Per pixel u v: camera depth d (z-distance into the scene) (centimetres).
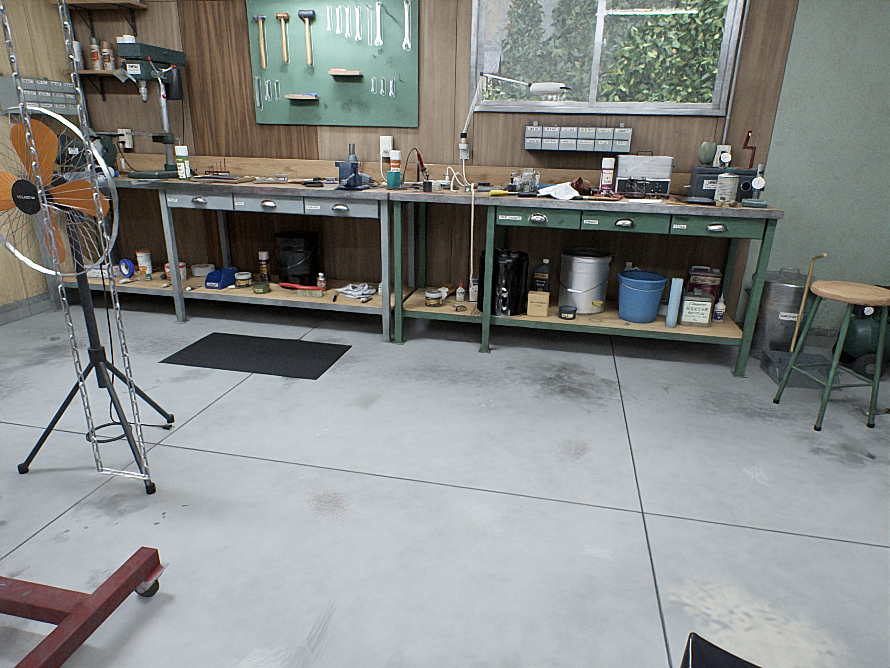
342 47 345.6
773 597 155.6
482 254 321.5
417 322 373.7
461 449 224.7
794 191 322.9
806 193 322.0
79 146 349.3
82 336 333.9
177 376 283.7
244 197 324.0
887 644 141.9
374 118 355.5
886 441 239.0
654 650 138.6
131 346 320.7
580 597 154.0
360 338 342.2
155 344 324.5
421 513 186.3
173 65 344.3
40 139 167.6
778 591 157.8
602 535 178.2
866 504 196.8
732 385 289.8
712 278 332.5
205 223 404.5
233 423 240.0
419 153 325.6
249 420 242.8
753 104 313.2
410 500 192.7
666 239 345.2
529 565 164.9
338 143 366.7
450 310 333.3
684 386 287.2
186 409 250.8
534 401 266.8
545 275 350.6
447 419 247.9
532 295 322.5
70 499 188.7
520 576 160.7
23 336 331.5
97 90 388.2
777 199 326.0
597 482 205.5
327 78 353.4
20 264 356.5
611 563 166.5
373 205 310.3
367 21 338.0
